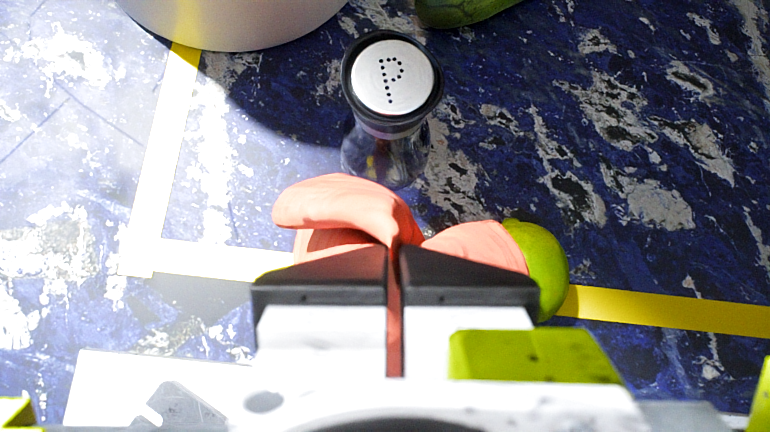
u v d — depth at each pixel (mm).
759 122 410
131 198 369
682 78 416
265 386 82
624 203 388
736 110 412
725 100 413
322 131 389
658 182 394
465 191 384
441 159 389
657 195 391
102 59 392
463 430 62
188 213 369
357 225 178
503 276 104
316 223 218
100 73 390
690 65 419
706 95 413
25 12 398
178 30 370
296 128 388
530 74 409
